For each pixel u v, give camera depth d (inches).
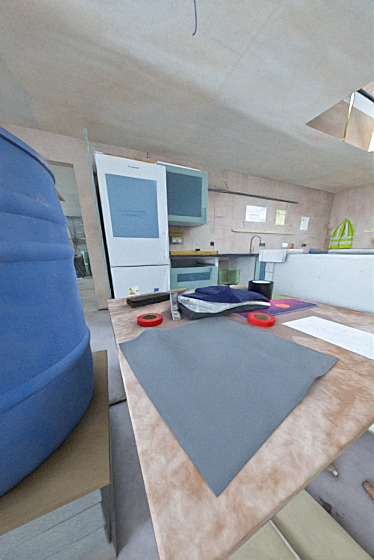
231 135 67.31
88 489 11.92
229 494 5.19
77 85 46.77
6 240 9.67
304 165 91.22
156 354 12.01
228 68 42.77
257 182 105.14
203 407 8.07
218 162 87.43
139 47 38.25
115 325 17.42
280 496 5.14
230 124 61.51
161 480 5.52
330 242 139.93
